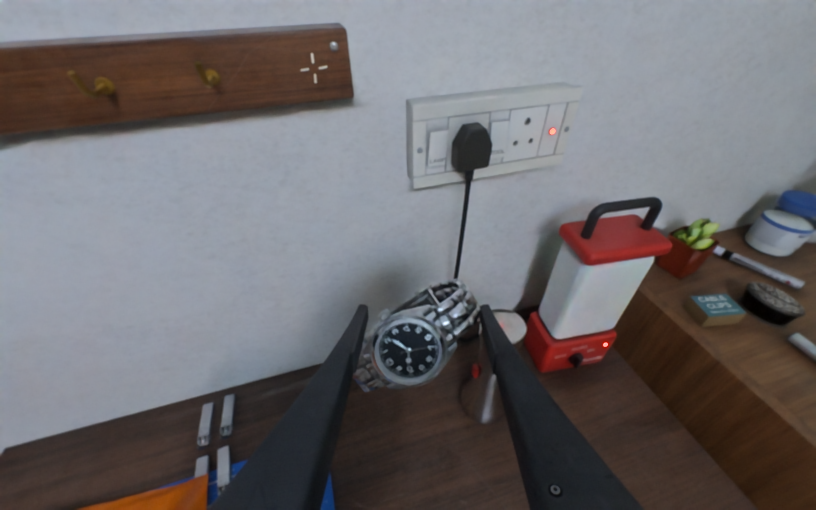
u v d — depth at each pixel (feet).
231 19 0.876
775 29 1.394
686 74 1.402
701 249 1.802
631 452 1.518
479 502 1.386
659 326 1.808
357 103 1.093
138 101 0.844
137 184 1.049
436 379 1.788
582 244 1.325
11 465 1.505
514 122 1.191
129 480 1.457
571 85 1.216
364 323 0.601
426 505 1.381
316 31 0.864
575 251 1.354
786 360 1.553
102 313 1.288
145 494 1.402
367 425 1.617
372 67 1.041
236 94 0.896
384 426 1.613
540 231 1.736
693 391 1.701
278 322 1.587
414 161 1.167
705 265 2.024
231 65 0.854
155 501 1.367
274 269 1.396
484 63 1.133
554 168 1.505
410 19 0.993
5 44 0.748
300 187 1.211
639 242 1.324
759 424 1.448
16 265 1.091
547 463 0.338
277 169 1.147
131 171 1.022
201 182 1.101
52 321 1.248
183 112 0.886
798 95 1.678
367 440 1.567
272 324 1.584
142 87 0.829
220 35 0.816
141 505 1.357
